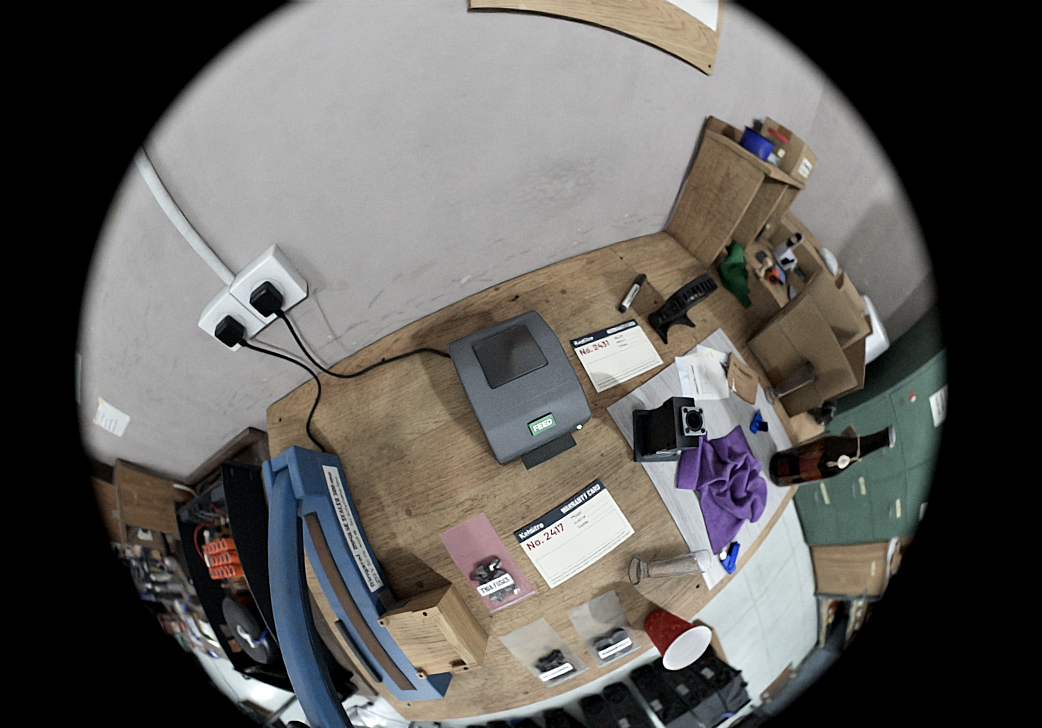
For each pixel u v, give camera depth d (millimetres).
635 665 643
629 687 559
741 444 356
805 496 786
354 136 172
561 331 471
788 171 273
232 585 240
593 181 391
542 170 335
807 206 544
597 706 484
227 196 120
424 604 234
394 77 129
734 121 273
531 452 327
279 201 179
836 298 285
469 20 85
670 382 418
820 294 336
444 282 460
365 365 455
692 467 335
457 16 75
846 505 433
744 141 261
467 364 305
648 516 330
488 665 228
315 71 73
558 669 207
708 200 428
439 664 181
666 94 222
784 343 344
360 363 458
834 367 224
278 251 220
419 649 191
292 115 104
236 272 200
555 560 310
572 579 297
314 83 86
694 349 445
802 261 549
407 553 317
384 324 466
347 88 114
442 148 242
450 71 148
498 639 254
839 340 307
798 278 581
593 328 473
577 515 338
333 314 375
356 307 394
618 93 223
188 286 146
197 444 321
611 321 479
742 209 356
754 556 820
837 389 223
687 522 315
